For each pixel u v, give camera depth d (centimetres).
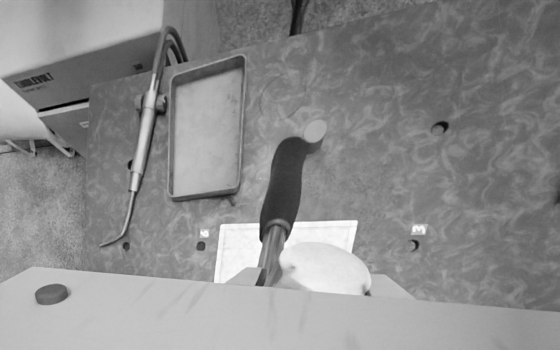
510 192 36.8
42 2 69.3
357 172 42.5
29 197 167.2
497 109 36.3
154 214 55.3
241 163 47.0
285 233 20.7
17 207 171.6
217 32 105.3
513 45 35.0
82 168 151.5
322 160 43.9
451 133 38.2
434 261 40.6
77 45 67.4
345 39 40.9
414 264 41.5
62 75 75.0
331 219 44.5
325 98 42.7
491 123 36.6
